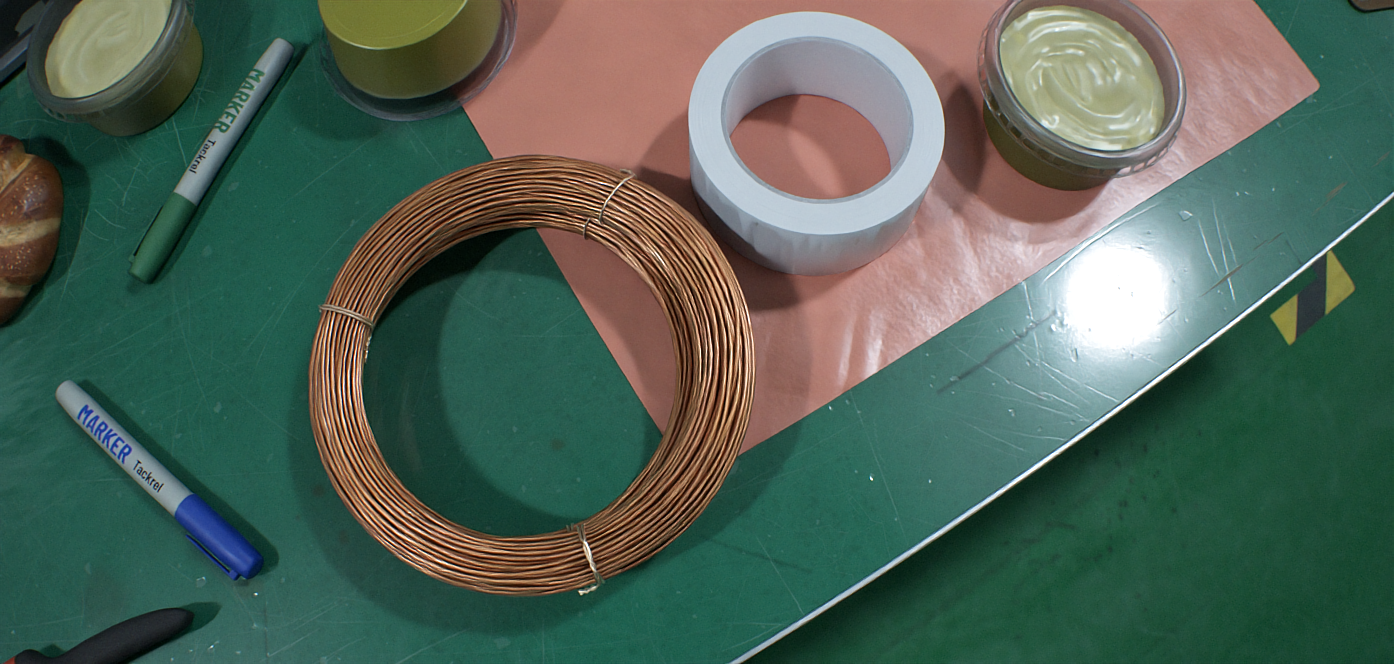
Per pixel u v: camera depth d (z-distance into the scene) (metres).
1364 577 1.185
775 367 0.455
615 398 0.452
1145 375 0.454
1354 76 0.501
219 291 0.465
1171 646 1.169
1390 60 0.505
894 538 0.436
